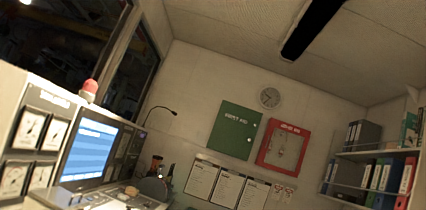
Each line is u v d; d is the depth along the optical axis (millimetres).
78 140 938
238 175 2191
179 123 2315
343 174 2011
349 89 2146
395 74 1609
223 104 2209
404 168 1209
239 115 2195
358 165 2034
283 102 2375
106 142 1216
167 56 2428
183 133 2300
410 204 1063
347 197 1708
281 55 1810
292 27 1517
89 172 1116
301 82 2415
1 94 576
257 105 2363
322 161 2282
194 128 2310
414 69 1451
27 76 588
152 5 1695
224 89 2383
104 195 1257
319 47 1702
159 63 2362
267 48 2007
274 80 2411
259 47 2040
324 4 1113
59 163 859
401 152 1380
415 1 964
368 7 1147
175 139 2288
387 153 1526
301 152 2190
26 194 687
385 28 1233
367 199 1445
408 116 1453
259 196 2170
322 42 1628
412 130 1436
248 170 2237
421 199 1068
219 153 2275
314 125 2342
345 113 2371
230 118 2188
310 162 2278
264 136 2241
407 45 1273
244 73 2416
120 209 1155
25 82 586
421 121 1301
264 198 2168
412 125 1443
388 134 1894
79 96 932
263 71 2424
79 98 881
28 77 590
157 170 2233
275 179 2228
